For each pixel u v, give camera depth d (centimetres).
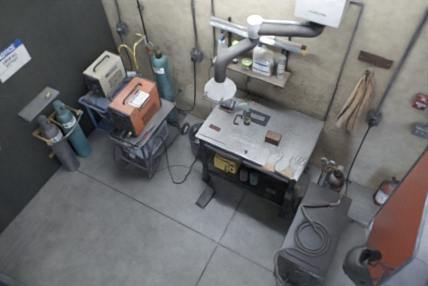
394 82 301.8
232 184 409.2
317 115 375.1
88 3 391.2
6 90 340.4
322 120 377.1
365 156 386.3
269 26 281.6
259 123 368.1
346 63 310.9
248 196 421.4
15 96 351.9
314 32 279.1
